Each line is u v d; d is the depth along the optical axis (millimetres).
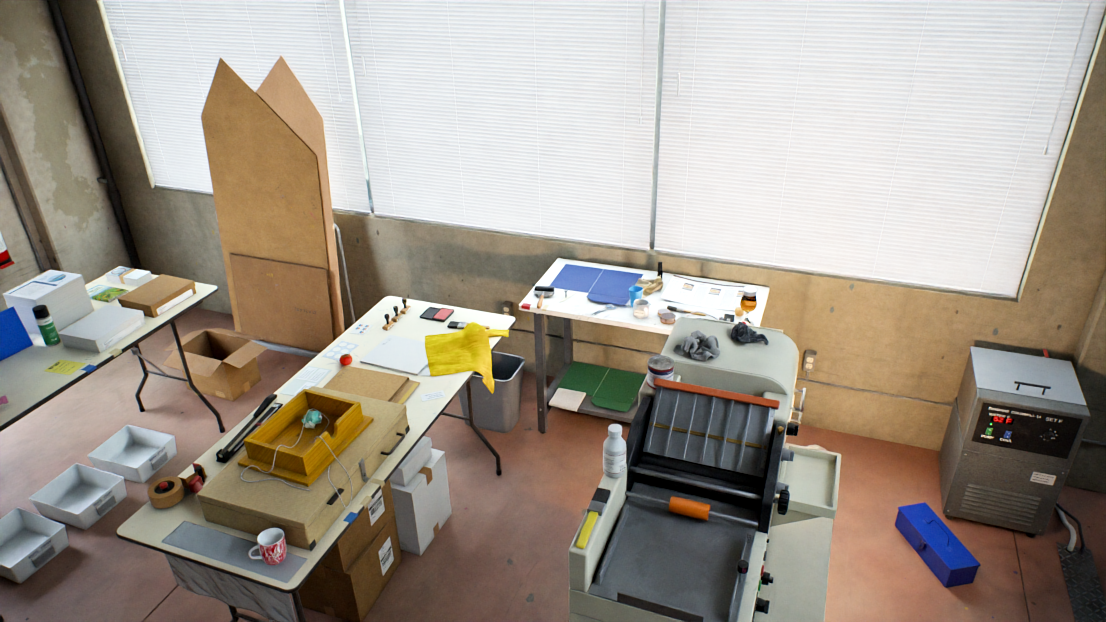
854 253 3935
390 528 3516
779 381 2244
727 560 1906
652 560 1914
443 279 4948
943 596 3413
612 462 1965
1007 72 3330
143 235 5788
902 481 4053
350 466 2757
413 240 4887
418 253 4922
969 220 3662
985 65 3342
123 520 3978
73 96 5244
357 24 4346
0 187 4981
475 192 4586
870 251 3901
